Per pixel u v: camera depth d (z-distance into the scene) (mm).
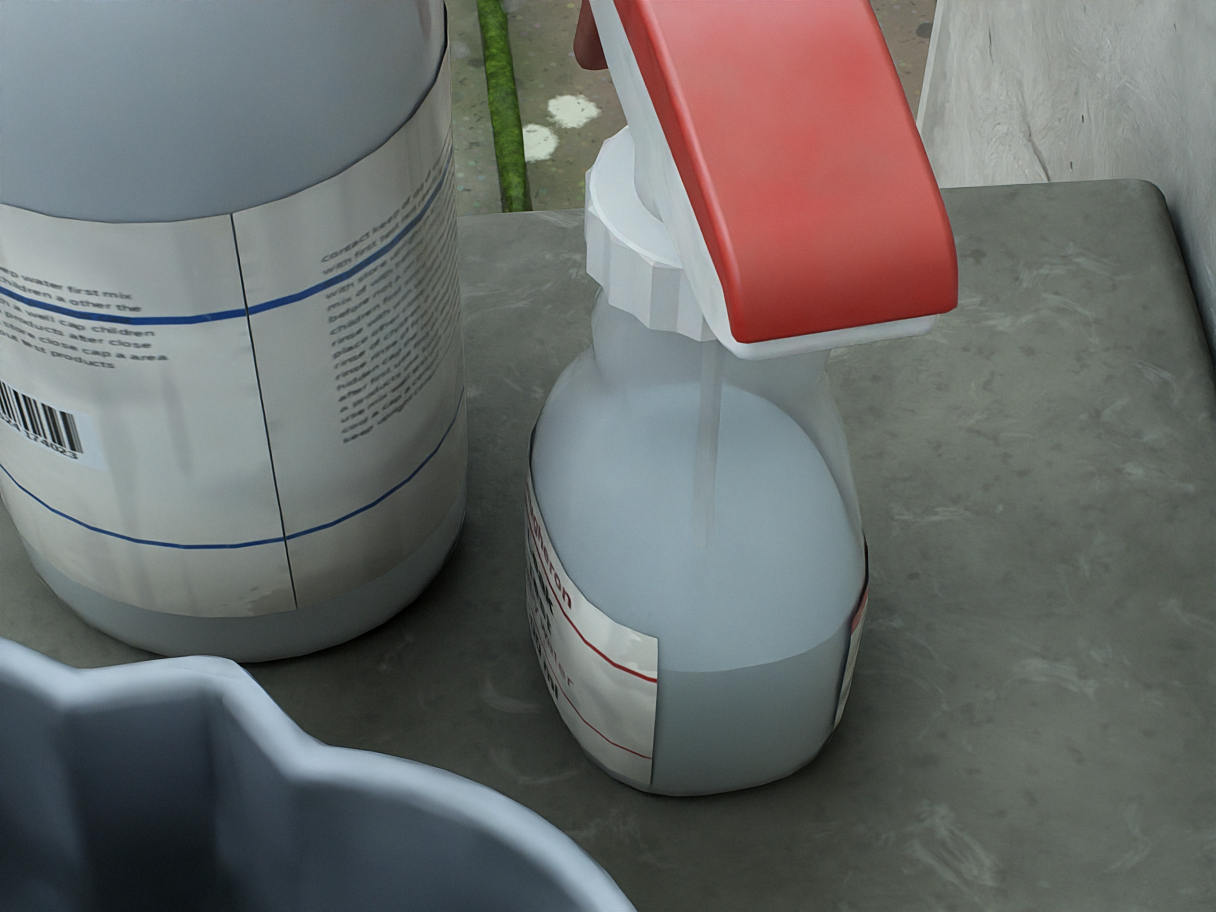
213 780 447
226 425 455
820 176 353
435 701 530
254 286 424
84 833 453
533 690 532
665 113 361
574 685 499
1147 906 509
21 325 437
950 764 524
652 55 360
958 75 812
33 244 414
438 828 421
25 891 477
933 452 562
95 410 452
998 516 554
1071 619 541
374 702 530
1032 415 567
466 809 417
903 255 352
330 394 457
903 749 526
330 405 460
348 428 469
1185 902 510
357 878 439
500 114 1699
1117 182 600
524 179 1676
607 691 487
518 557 547
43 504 493
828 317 354
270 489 474
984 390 570
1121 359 574
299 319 435
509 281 583
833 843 516
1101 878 512
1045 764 525
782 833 517
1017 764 525
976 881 512
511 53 1730
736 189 351
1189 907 509
